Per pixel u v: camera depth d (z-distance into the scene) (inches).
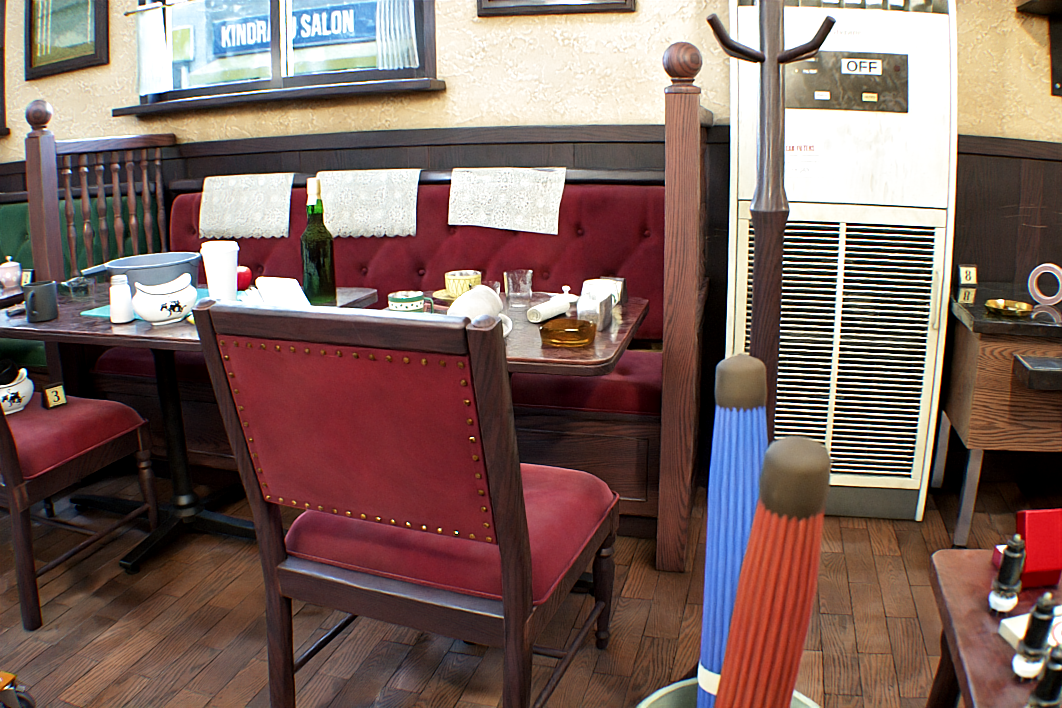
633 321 68.42
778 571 24.21
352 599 50.67
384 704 58.45
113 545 81.68
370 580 50.86
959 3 82.13
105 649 63.02
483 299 61.82
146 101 111.90
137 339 66.87
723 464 32.84
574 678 61.65
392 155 103.84
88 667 60.21
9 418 72.78
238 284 84.93
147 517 86.09
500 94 98.72
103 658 61.71
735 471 32.57
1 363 74.74
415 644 66.38
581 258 95.25
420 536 51.67
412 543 51.39
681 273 70.67
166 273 77.81
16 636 63.16
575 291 95.84
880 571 75.09
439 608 48.30
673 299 71.38
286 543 54.51
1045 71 81.09
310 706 57.86
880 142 76.81
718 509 33.12
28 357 100.15
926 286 82.89
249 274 85.56
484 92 99.16
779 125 38.86
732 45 37.06
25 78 115.89
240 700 58.02
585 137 96.58
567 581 52.99
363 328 41.51
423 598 48.81
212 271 76.57
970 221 87.54
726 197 94.39
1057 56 79.93
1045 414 70.58
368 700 58.87
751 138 80.12
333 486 47.82
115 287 70.72
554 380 82.81
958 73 84.19
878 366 82.08
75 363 94.50
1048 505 85.52
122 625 66.91
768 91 38.50
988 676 25.65
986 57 82.79
